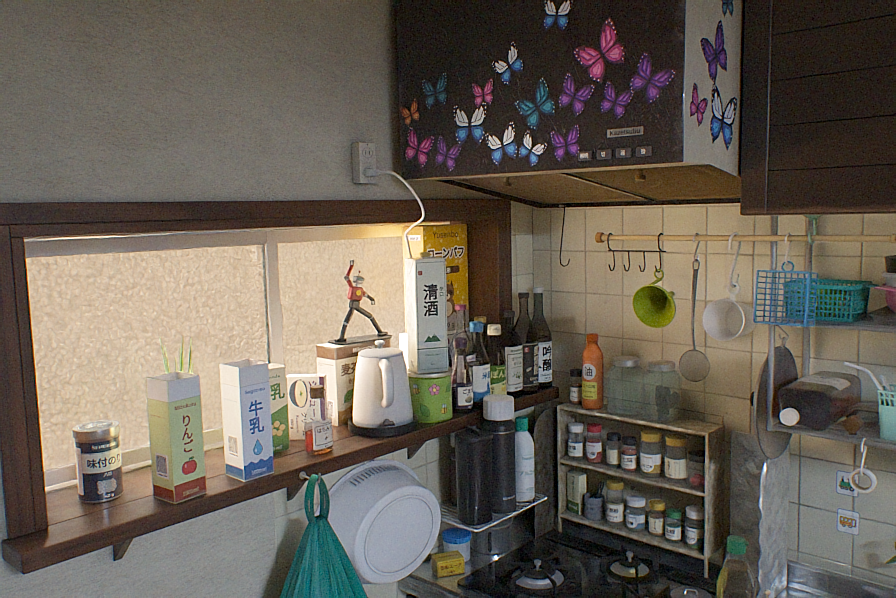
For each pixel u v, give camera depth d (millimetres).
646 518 2211
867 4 1388
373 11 1866
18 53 1312
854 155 1425
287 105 1705
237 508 1674
